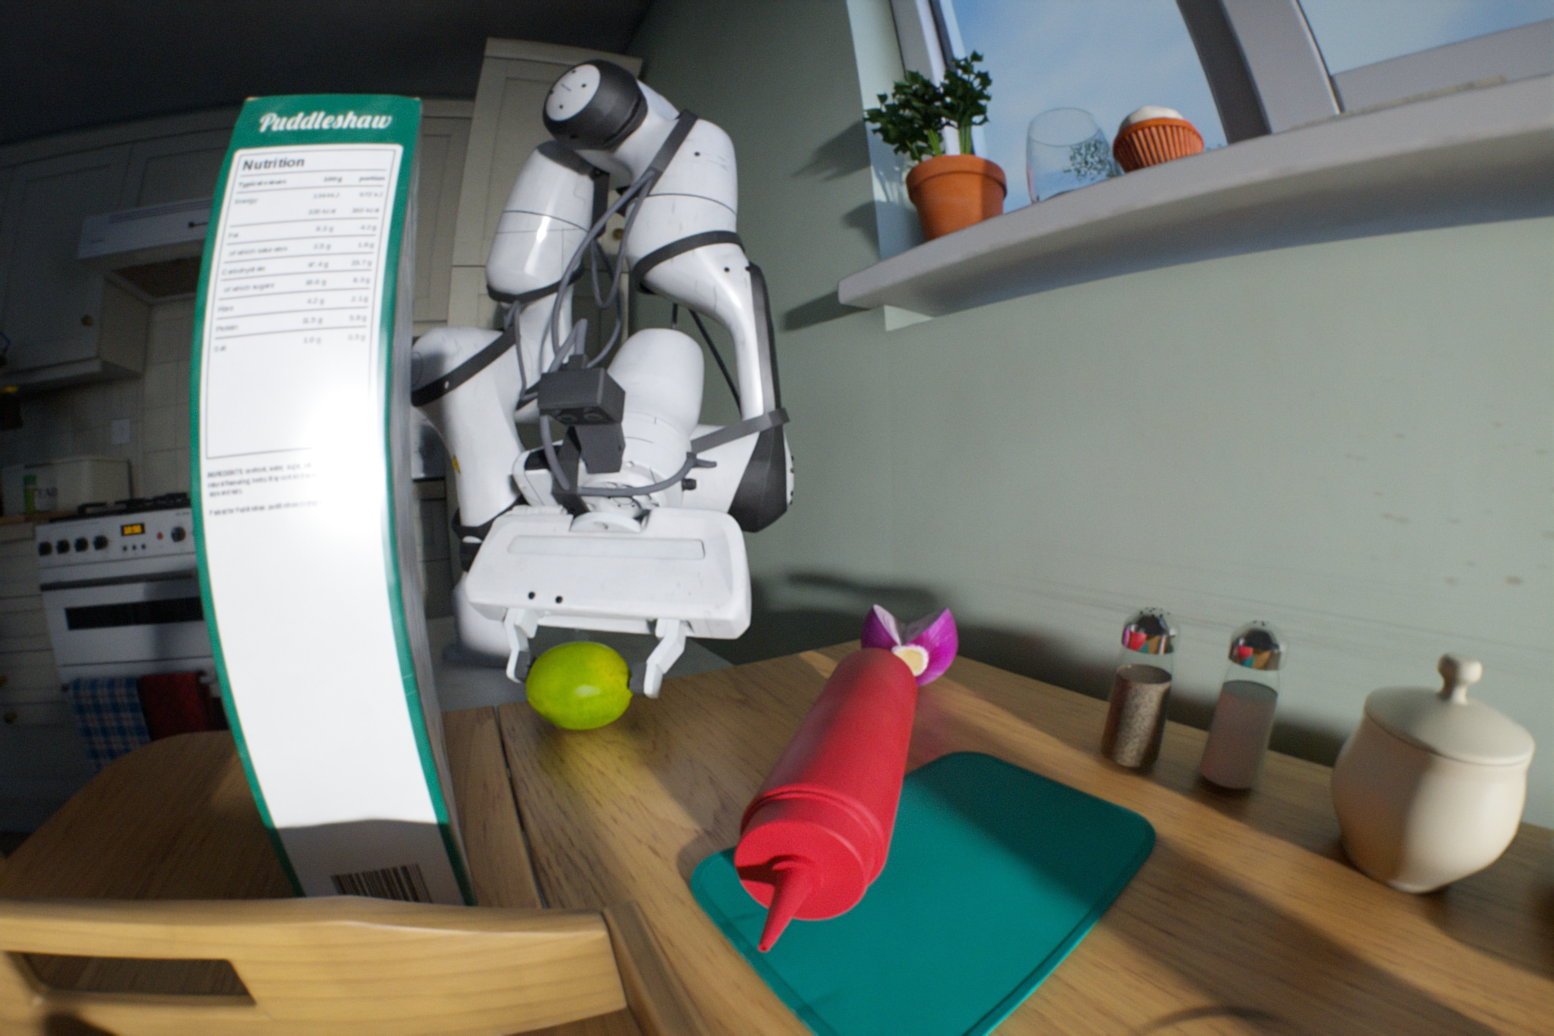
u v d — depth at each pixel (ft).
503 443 1.840
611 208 1.341
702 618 1.087
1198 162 0.689
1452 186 0.325
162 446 3.735
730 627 1.109
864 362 1.961
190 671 2.792
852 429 2.065
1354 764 0.386
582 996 0.367
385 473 0.442
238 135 0.297
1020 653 1.453
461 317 3.627
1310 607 0.721
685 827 0.750
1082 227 1.008
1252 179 0.606
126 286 2.843
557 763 0.931
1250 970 0.300
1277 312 0.716
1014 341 1.374
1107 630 1.196
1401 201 0.437
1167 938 0.391
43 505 2.431
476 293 3.654
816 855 0.503
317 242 0.370
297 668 0.401
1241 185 0.636
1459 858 0.209
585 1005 0.368
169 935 0.199
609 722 1.064
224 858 0.485
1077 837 0.608
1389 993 0.181
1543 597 0.282
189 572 2.652
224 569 0.357
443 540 3.888
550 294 1.813
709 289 1.515
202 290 0.312
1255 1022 0.241
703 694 1.280
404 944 0.295
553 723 1.040
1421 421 0.481
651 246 1.469
